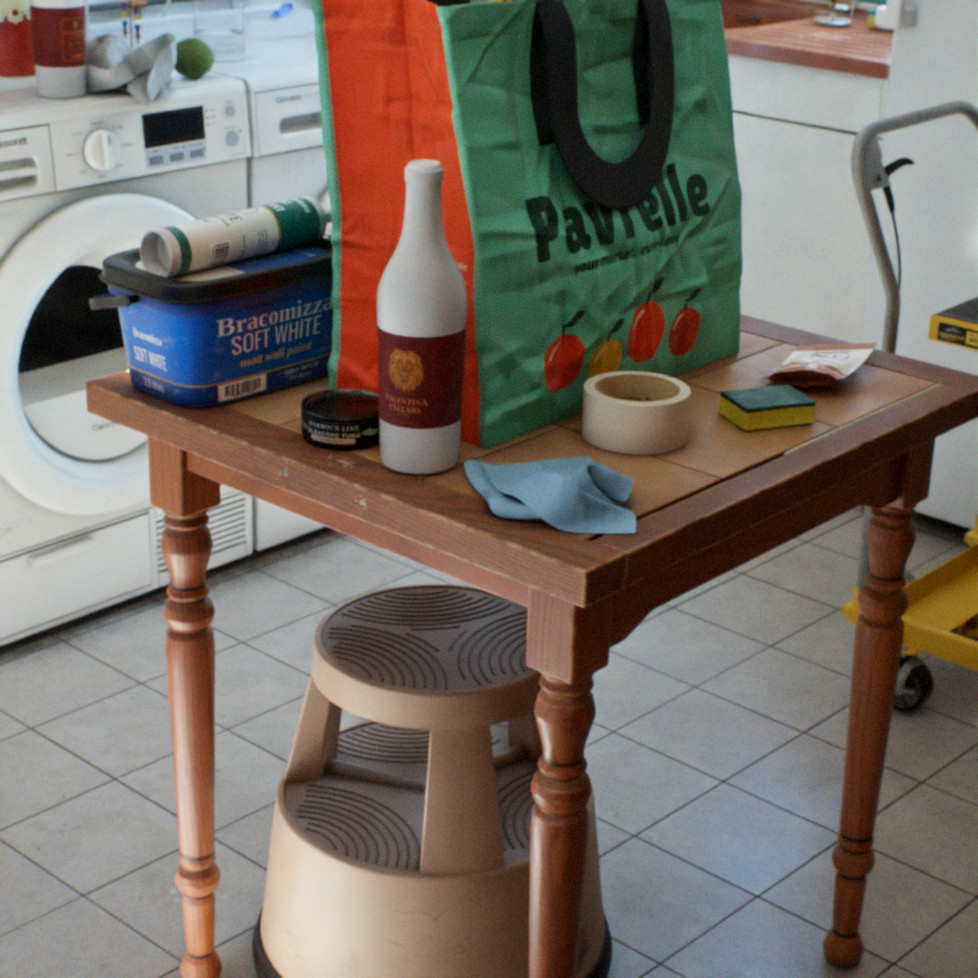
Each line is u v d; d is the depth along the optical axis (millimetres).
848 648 3145
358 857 2120
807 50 3610
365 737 2367
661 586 1776
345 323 1935
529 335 1841
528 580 1629
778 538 1916
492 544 1647
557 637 1685
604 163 1894
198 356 1894
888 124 2820
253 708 2901
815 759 2804
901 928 2416
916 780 2757
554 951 1811
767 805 2682
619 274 1924
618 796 2693
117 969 2293
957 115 3318
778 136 3719
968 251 3371
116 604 3223
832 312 3739
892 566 2130
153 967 2299
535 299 1835
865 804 2244
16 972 2282
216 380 1915
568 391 1914
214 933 2366
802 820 2647
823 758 2808
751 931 2401
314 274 1951
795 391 1948
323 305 1985
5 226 2813
